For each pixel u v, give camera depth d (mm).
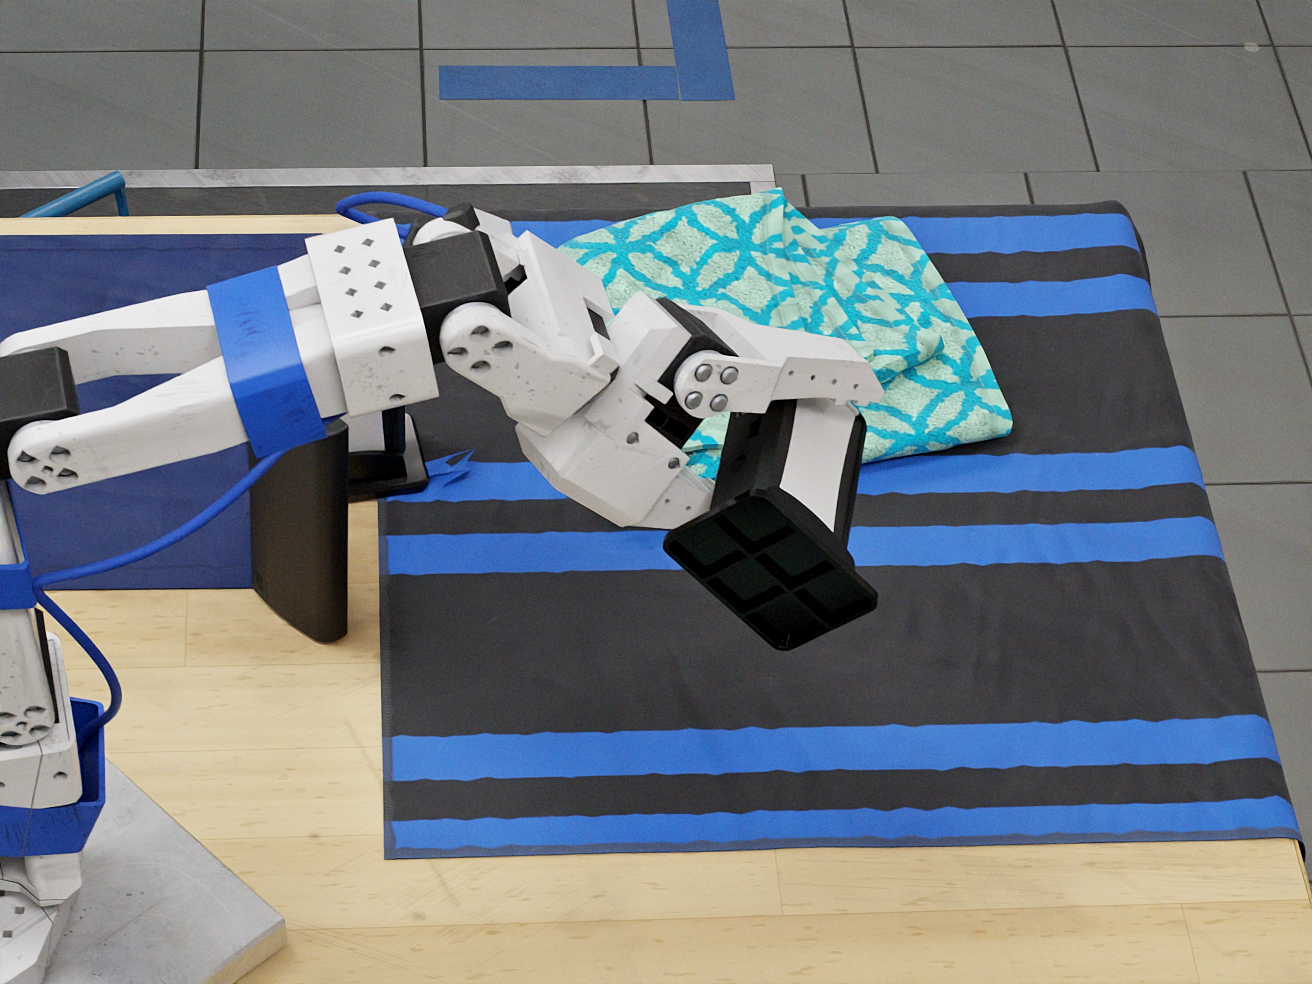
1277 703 2386
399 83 2857
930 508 1306
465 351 946
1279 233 2774
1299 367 2652
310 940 1137
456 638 1242
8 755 1023
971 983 1139
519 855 1168
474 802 1184
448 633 1243
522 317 974
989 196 2788
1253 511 2529
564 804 1186
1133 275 1411
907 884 1169
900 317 1356
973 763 1210
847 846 1179
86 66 2852
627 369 992
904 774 1205
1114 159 2834
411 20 2924
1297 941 1159
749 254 1368
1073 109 2882
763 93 2875
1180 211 2788
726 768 1202
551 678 1229
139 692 1215
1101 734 1224
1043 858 1181
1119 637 1260
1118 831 1190
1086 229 1432
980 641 1255
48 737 1030
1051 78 2913
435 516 1288
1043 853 1182
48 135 2781
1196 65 2939
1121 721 1229
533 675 1230
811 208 1434
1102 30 2969
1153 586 1280
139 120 2802
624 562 1275
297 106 2827
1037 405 1353
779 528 1004
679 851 1173
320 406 949
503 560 1272
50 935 1095
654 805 1188
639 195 2764
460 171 2772
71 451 932
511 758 1200
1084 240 1427
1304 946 1158
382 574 1264
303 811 1178
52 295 1369
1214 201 2800
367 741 1204
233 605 1249
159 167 2758
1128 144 2851
